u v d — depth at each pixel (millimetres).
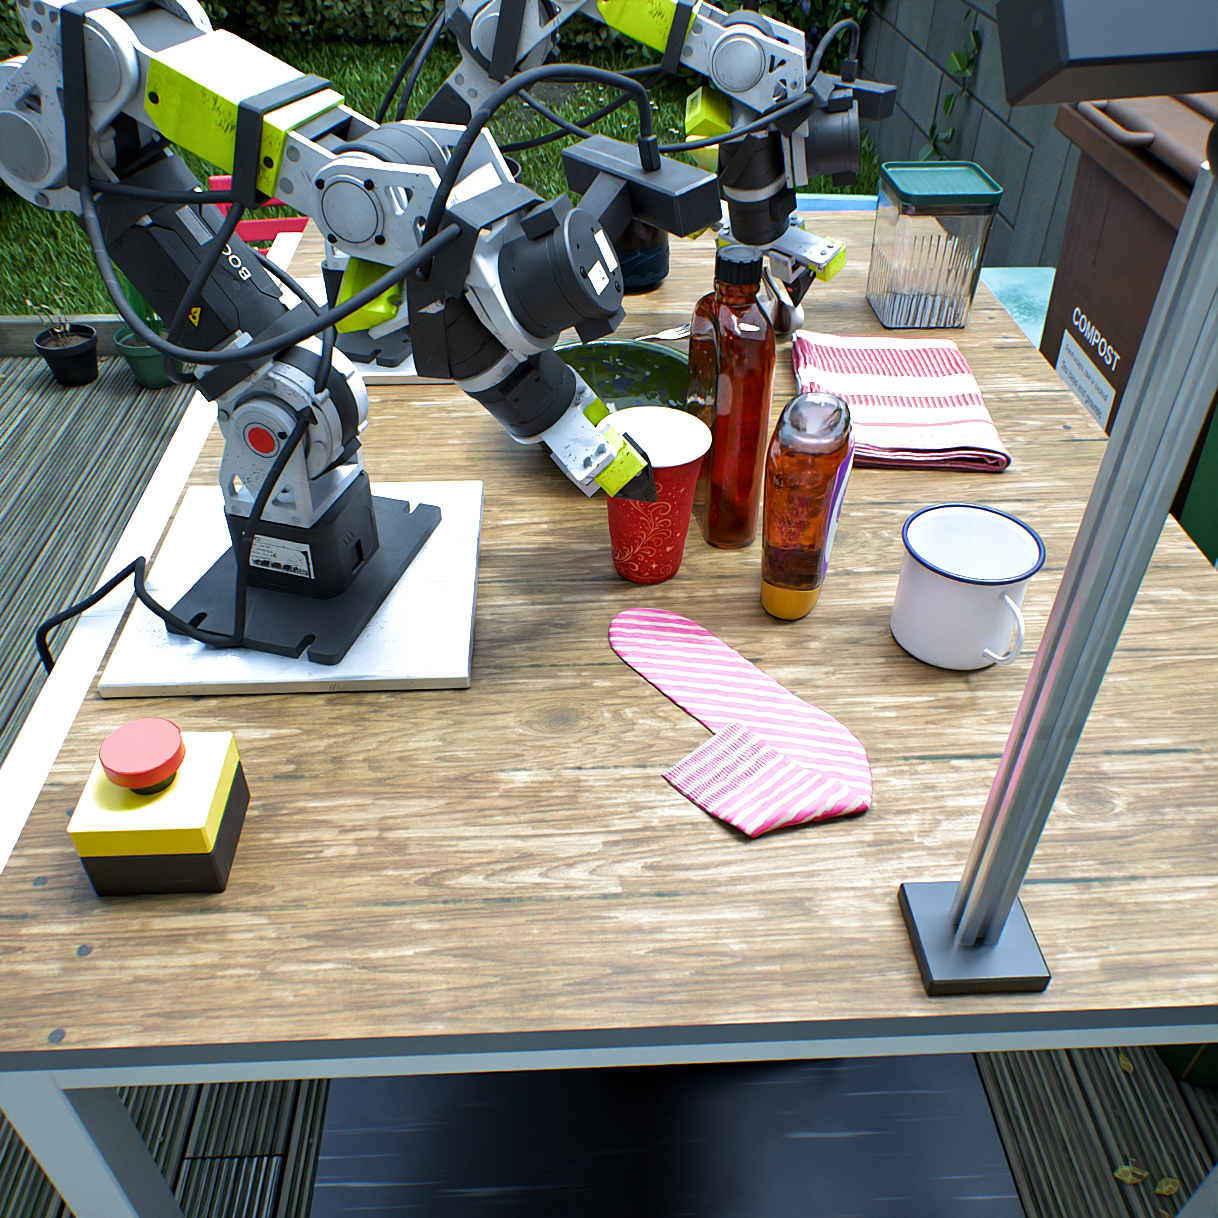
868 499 881
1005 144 3241
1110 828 617
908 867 595
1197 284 331
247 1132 1357
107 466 2574
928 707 693
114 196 604
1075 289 1594
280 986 537
